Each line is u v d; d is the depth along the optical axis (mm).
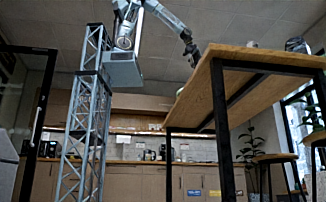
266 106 1557
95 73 1400
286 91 1345
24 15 3112
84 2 2926
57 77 4449
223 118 918
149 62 4186
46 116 3893
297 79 1213
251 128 4388
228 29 3389
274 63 1074
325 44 3053
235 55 1015
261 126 4387
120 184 3387
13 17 3140
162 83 4789
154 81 4775
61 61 4165
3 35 3415
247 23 3274
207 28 3369
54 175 3292
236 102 1391
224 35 3511
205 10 3053
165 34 3487
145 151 3831
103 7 3005
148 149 3842
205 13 3101
